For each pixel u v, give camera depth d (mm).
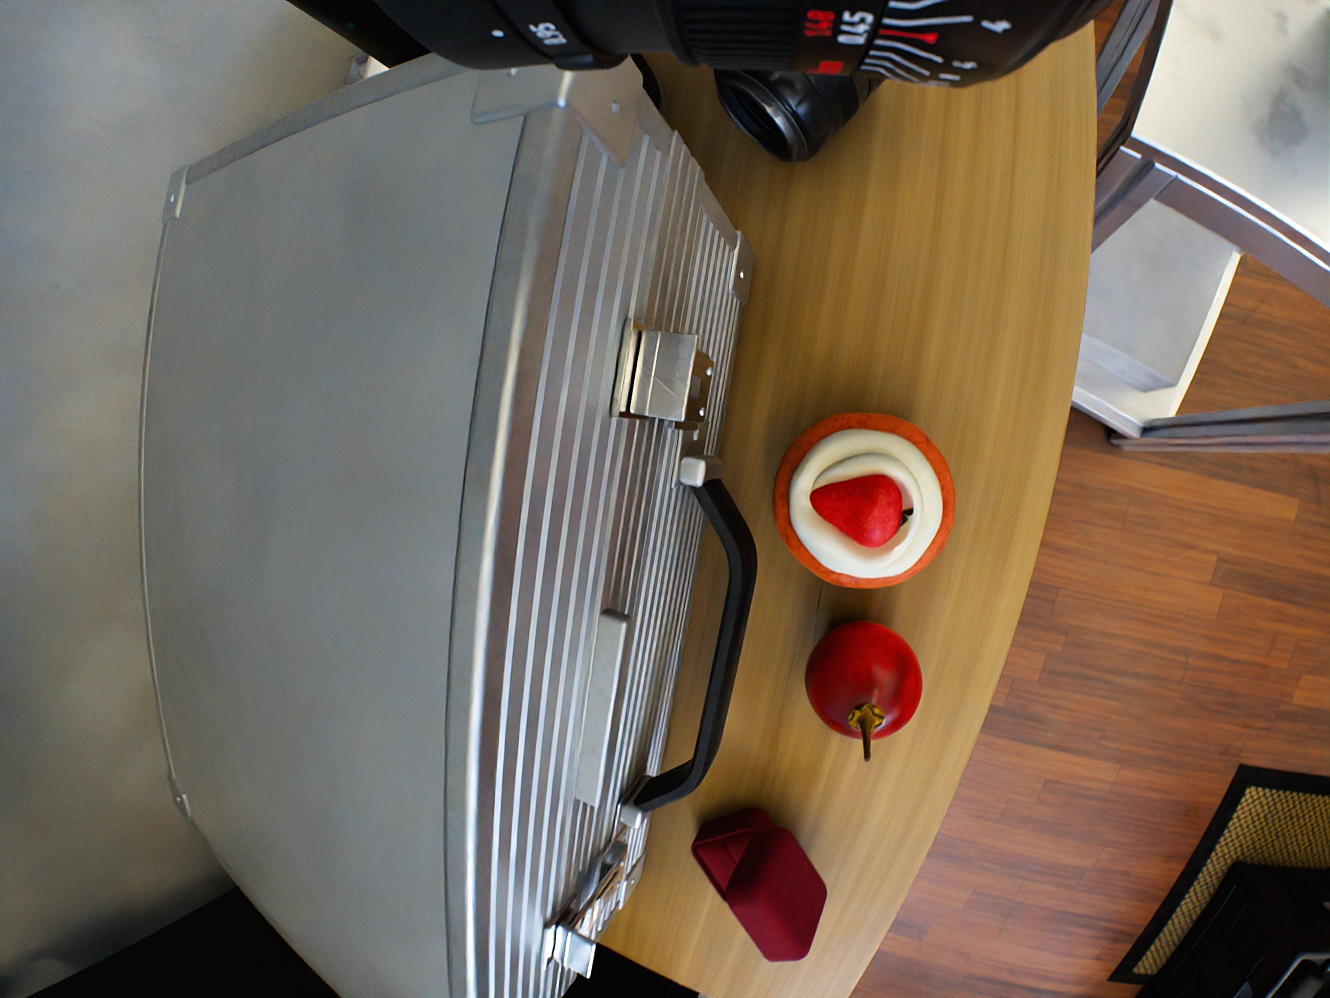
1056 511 834
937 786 224
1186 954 622
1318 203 164
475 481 106
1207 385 710
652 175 142
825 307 243
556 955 170
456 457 110
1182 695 725
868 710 181
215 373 164
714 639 270
